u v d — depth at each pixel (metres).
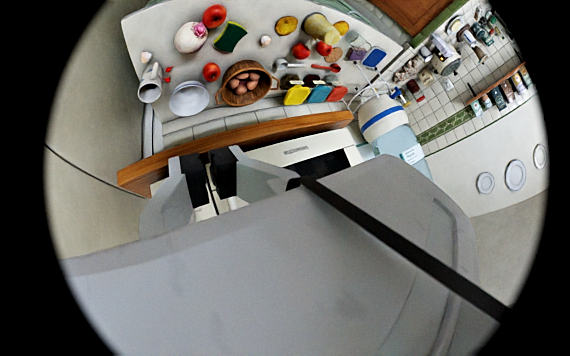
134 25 0.115
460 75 0.633
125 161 0.294
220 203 0.235
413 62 0.700
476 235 0.602
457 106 0.775
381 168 0.064
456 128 0.849
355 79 0.849
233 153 0.067
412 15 0.461
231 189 0.067
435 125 1.035
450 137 0.928
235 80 0.495
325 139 0.348
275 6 0.295
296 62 0.576
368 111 0.706
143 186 0.213
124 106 0.287
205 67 0.379
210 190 0.249
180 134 0.550
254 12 0.293
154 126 0.510
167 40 0.233
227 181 0.064
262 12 0.303
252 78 0.520
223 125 0.634
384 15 0.627
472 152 0.757
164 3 0.127
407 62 0.728
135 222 0.282
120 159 0.265
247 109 0.684
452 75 0.703
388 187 0.052
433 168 1.170
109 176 0.201
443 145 1.013
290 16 0.343
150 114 0.510
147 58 0.223
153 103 0.394
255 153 0.281
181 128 0.548
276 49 0.471
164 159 0.203
